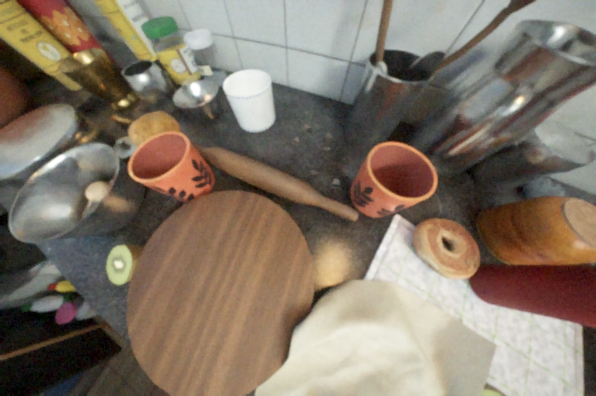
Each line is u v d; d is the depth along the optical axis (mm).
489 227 207
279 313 154
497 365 156
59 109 251
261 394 151
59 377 544
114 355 748
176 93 298
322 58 287
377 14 205
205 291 162
